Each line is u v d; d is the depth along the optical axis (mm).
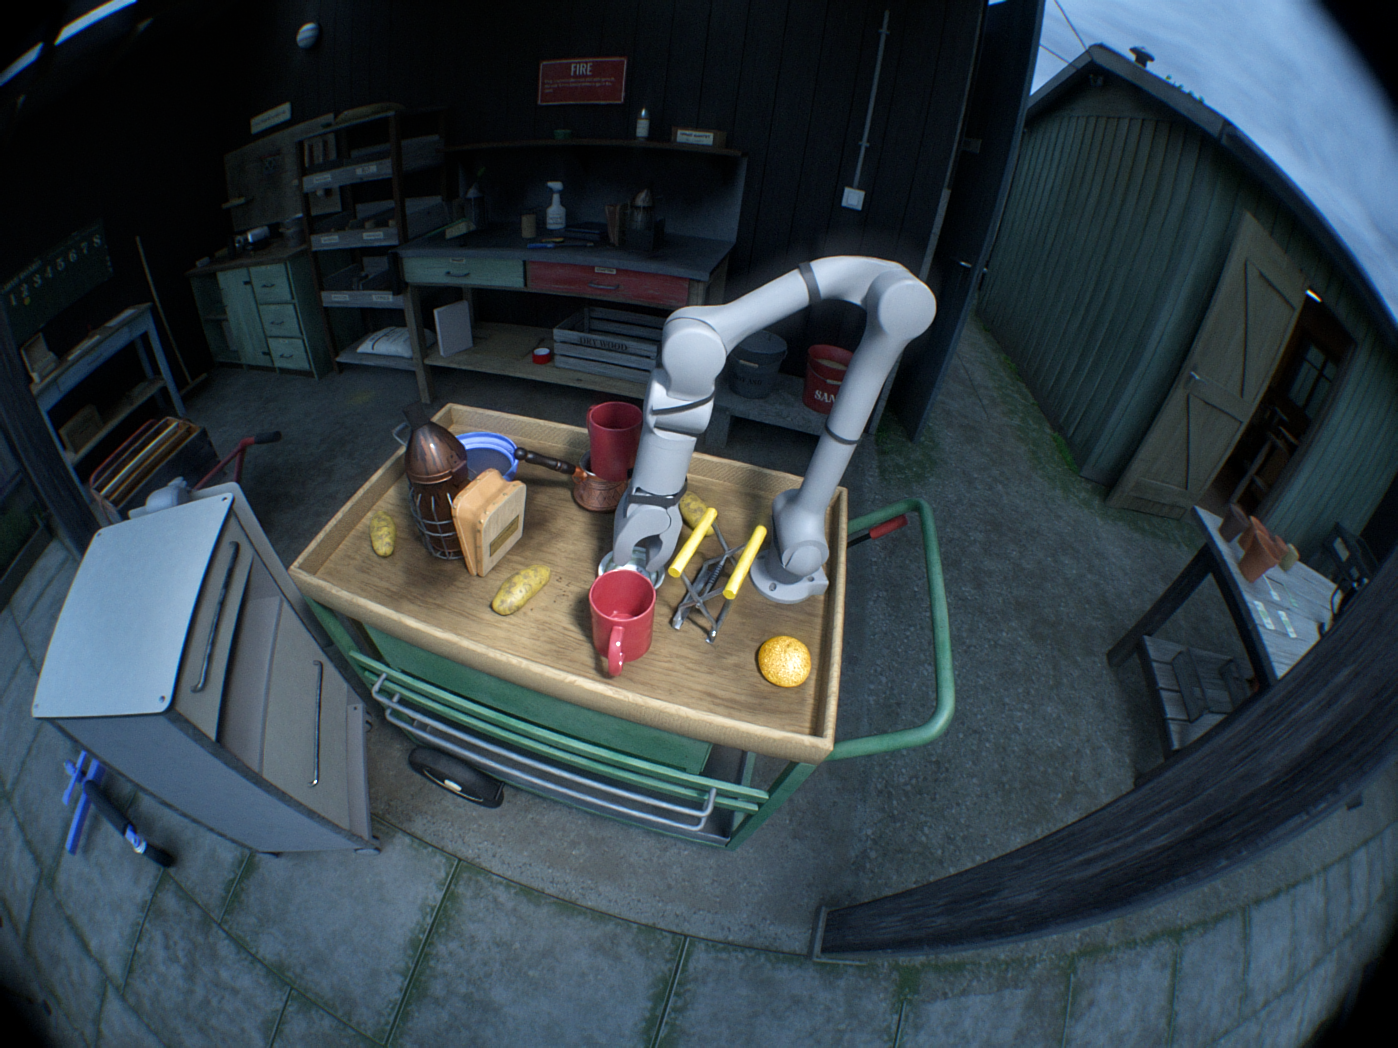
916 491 2329
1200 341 1637
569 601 725
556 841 1135
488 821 1144
